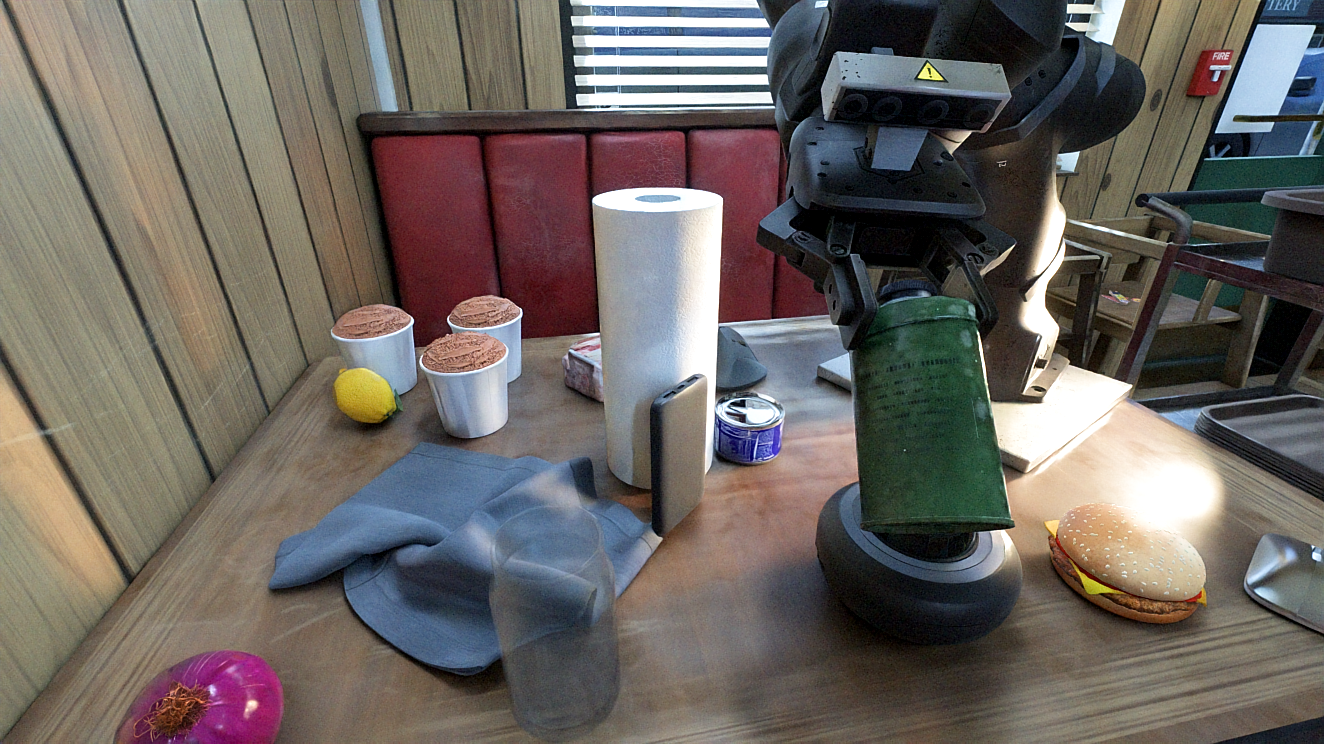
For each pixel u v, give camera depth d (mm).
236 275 686
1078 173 1811
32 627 395
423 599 452
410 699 385
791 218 325
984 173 609
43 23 448
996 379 698
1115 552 437
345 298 1029
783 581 474
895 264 337
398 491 572
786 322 986
